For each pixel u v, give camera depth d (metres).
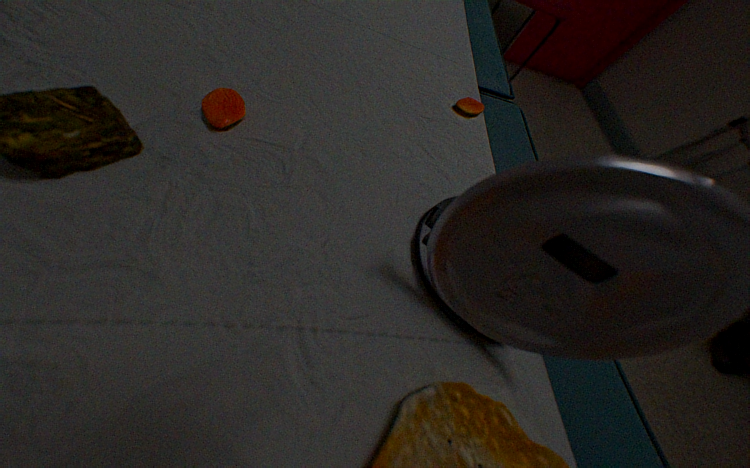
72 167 0.142
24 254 0.124
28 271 0.121
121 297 0.125
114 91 0.172
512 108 0.326
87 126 0.140
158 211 0.146
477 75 0.344
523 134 0.305
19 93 0.138
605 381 0.182
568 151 1.693
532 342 0.144
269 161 0.183
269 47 0.239
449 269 0.146
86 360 0.113
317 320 0.143
